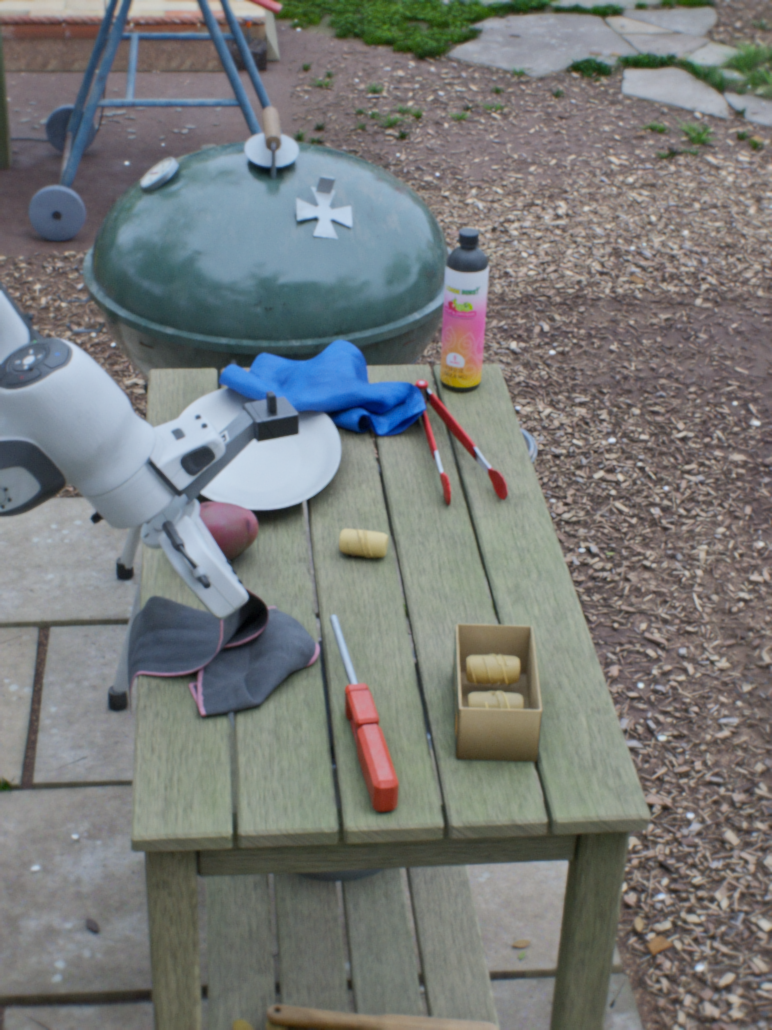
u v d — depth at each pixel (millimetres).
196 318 2559
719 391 4048
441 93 5813
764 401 4013
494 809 1569
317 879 2276
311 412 2154
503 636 1715
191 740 1639
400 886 2271
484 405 2227
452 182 5120
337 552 1923
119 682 2945
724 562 3436
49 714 2950
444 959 2164
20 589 3265
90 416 1523
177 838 1529
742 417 3929
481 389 2264
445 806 1579
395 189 2734
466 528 1973
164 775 1596
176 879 1581
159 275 2579
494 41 6342
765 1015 2425
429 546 1939
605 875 1628
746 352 4229
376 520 1983
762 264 4701
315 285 2551
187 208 2614
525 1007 2429
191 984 1651
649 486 3652
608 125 5612
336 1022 2026
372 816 1556
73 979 2448
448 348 2227
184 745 1633
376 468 2085
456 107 5722
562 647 1783
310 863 1599
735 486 3661
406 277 2629
